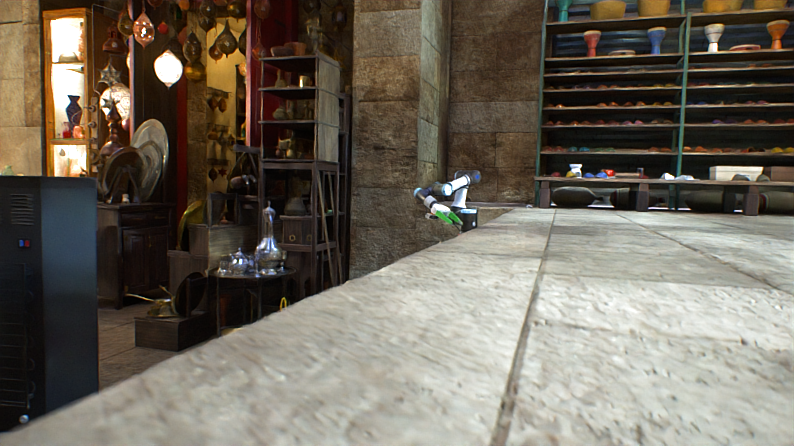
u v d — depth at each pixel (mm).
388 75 4547
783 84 4410
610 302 771
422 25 4468
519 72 5393
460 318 655
